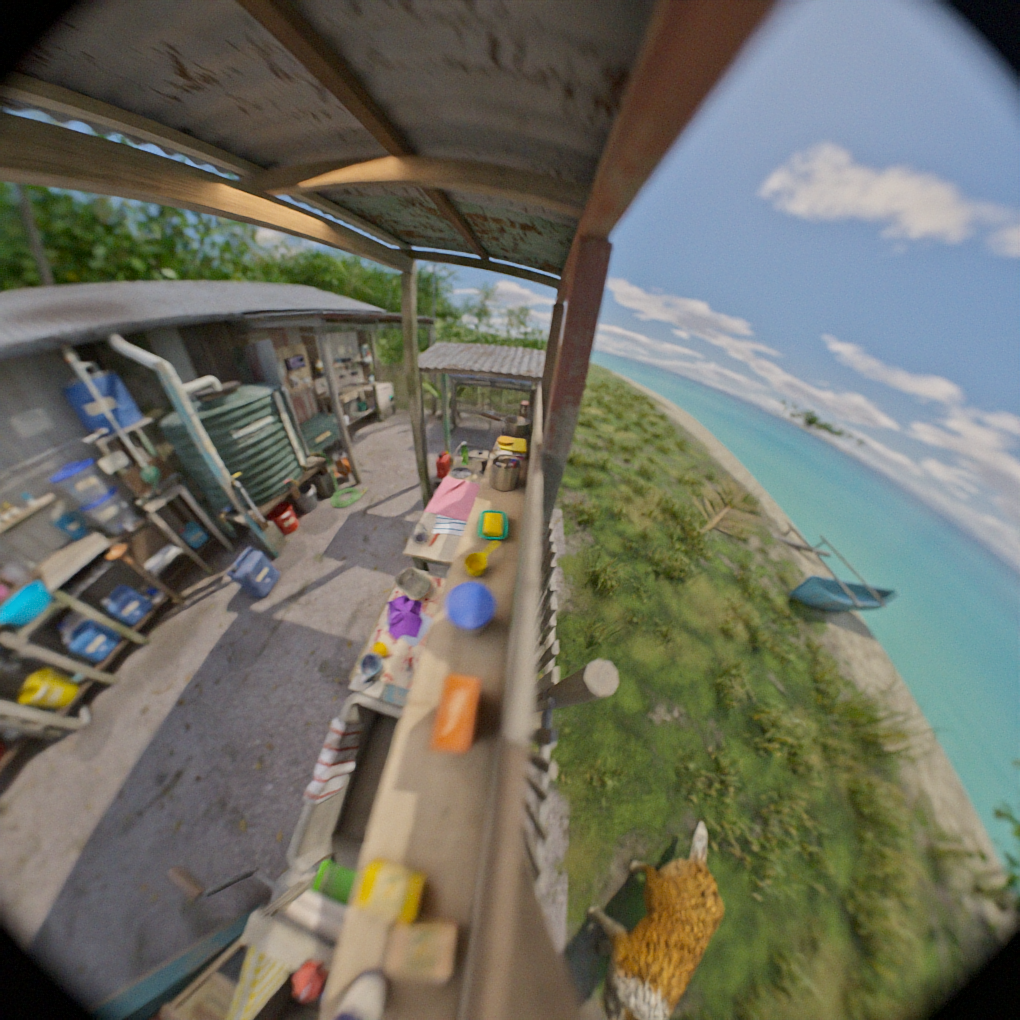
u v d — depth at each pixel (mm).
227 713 776
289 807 558
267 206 296
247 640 1173
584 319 433
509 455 961
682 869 382
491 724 351
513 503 882
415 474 3183
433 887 136
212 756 569
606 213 235
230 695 861
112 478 766
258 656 1121
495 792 199
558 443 636
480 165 292
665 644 1607
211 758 558
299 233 432
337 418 2270
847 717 793
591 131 190
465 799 245
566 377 522
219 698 817
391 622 902
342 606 1610
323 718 979
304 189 296
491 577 624
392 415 4993
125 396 692
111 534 723
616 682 415
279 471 1807
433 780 262
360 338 3833
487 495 903
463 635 490
